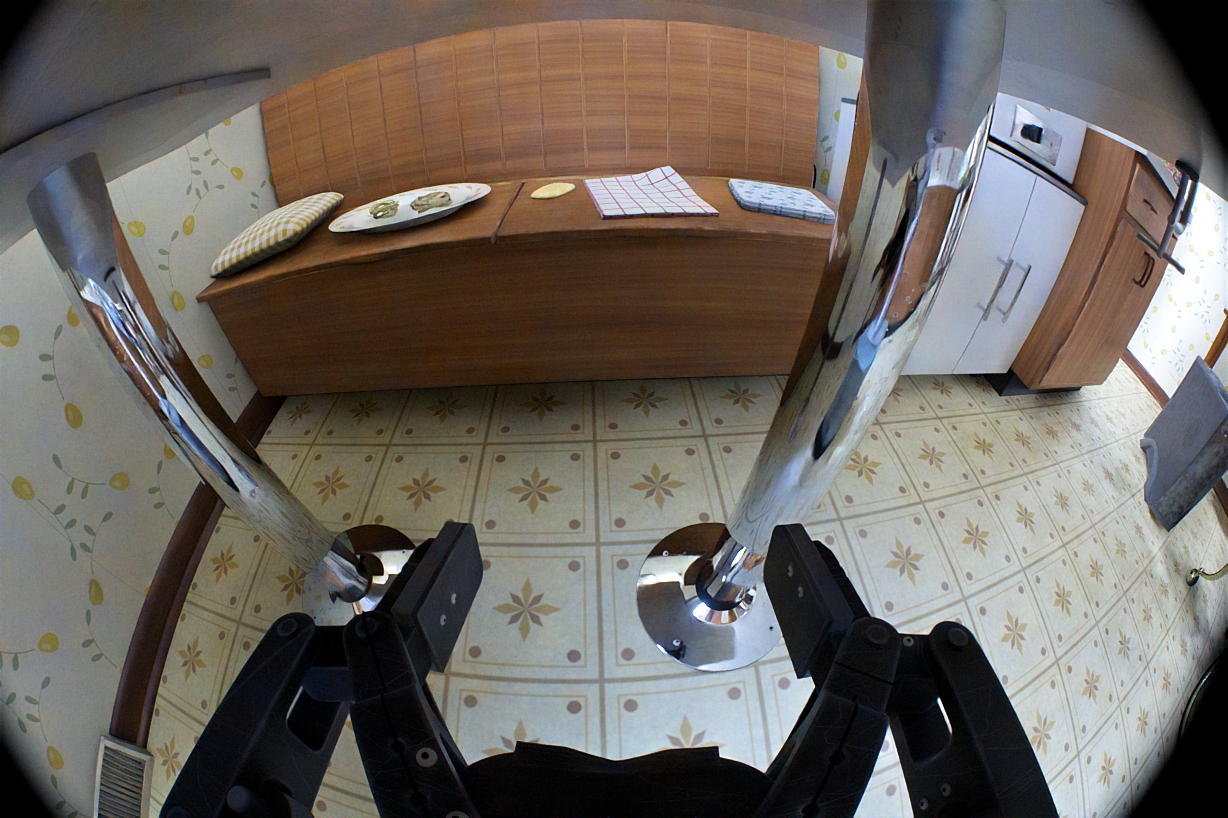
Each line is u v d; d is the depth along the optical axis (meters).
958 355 0.753
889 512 0.628
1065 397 0.802
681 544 0.621
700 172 0.862
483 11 0.260
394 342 0.752
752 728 0.402
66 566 0.231
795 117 0.758
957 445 0.723
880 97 0.122
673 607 0.541
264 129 0.705
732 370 0.820
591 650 0.510
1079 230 0.442
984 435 0.734
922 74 0.096
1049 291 0.584
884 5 0.090
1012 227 0.498
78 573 0.253
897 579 0.528
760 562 0.390
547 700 0.455
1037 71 0.097
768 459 0.311
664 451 0.779
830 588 0.071
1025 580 0.444
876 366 0.200
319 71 0.327
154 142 0.200
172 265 0.526
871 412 0.227
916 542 0.571
